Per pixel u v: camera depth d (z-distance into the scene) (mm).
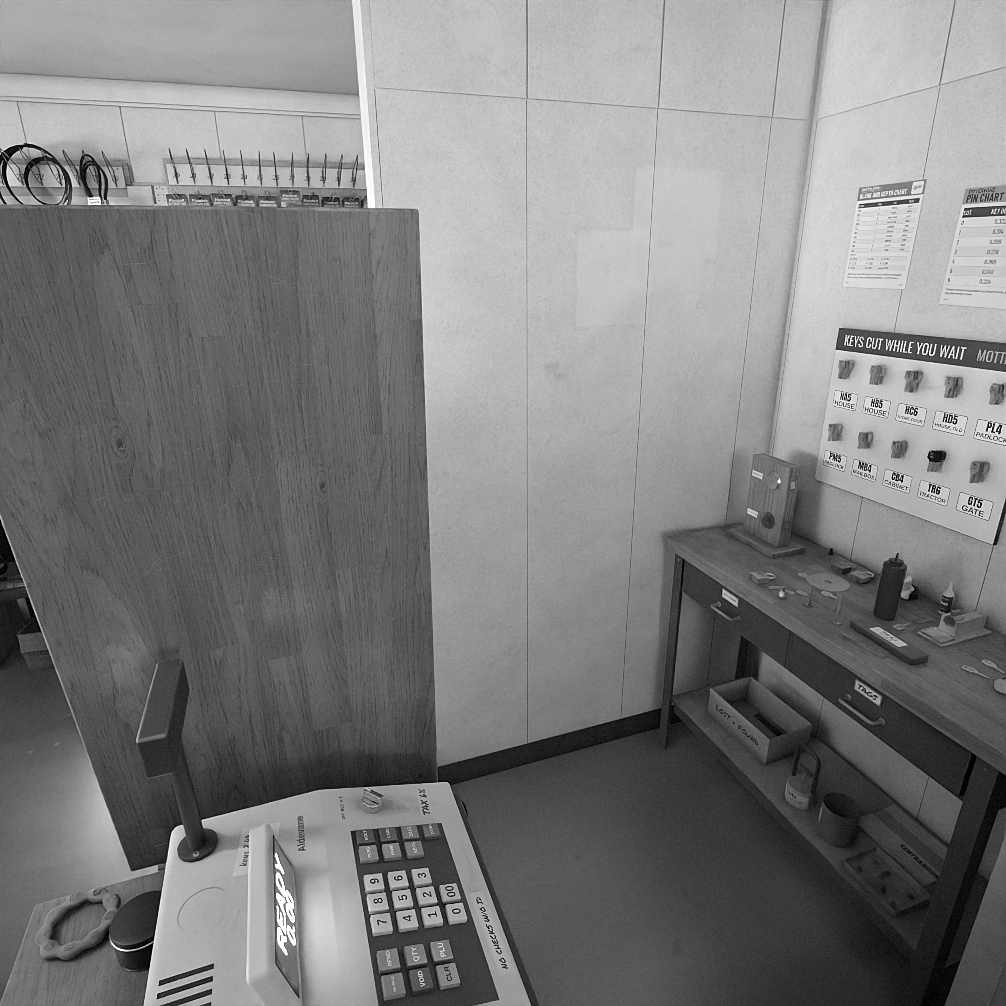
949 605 1709
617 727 2551
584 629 2334
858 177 1858
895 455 1813
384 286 747
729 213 1989
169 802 955
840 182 1918
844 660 1576
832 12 1862
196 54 2551
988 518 1620
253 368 737
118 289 660
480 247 1769
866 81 1790
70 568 762
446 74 1600
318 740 1000
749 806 2240
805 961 1732
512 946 784
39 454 700
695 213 1951
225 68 2731
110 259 647
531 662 2301
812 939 1789
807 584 1903
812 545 2169
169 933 723
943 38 1579
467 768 2358
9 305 634
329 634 925
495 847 2099
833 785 2040
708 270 2029
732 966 1724
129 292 664
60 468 713
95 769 889
